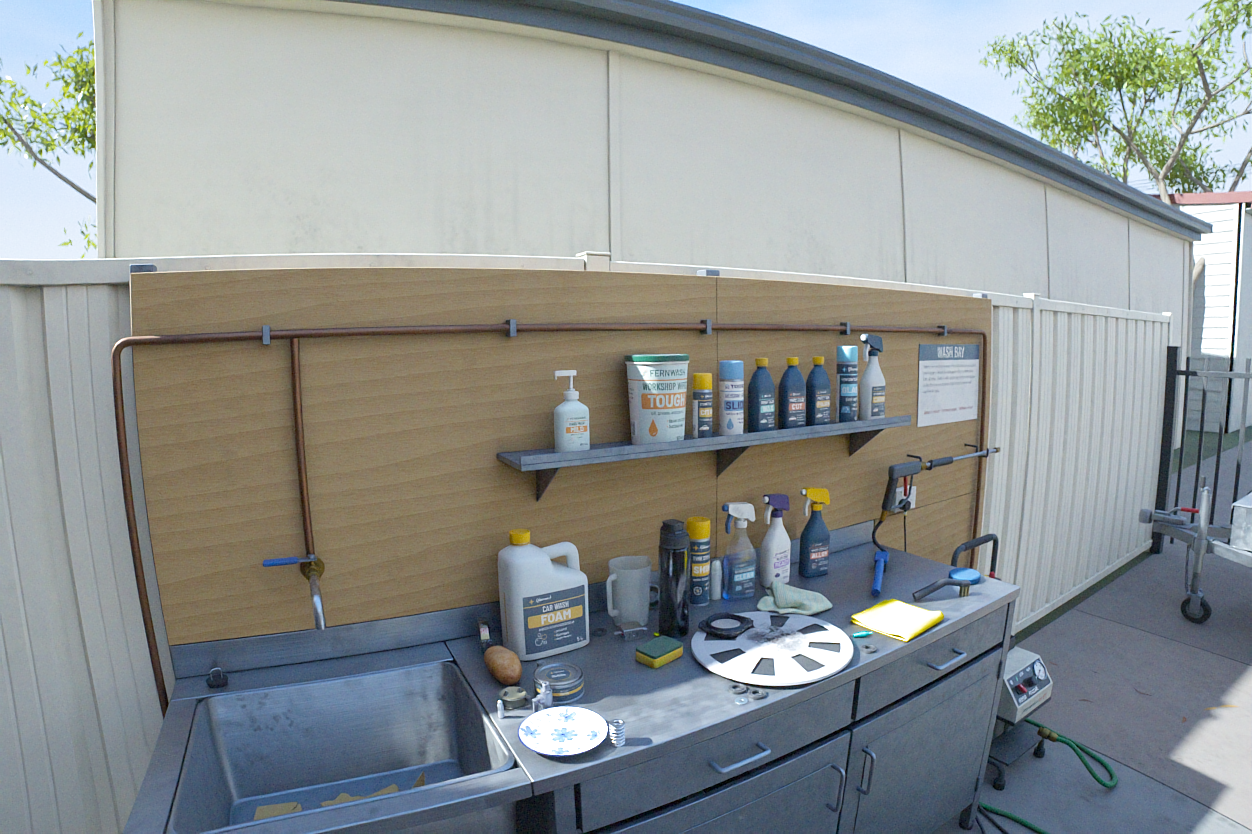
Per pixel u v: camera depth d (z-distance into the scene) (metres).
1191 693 2.368
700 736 1.149
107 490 1.209
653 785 1.121
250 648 1.292
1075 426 3.213
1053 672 2.695
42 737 1.166
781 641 1.445
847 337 2.073
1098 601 3.413
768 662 1.363
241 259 1.311
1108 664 2.687
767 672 1.322
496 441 1.542
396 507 1.438
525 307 1.549
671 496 1.792
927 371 2.292
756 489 1.936
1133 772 1.939
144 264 1.148
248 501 1.277
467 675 1.350
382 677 1.338
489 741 1.156
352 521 1.392
